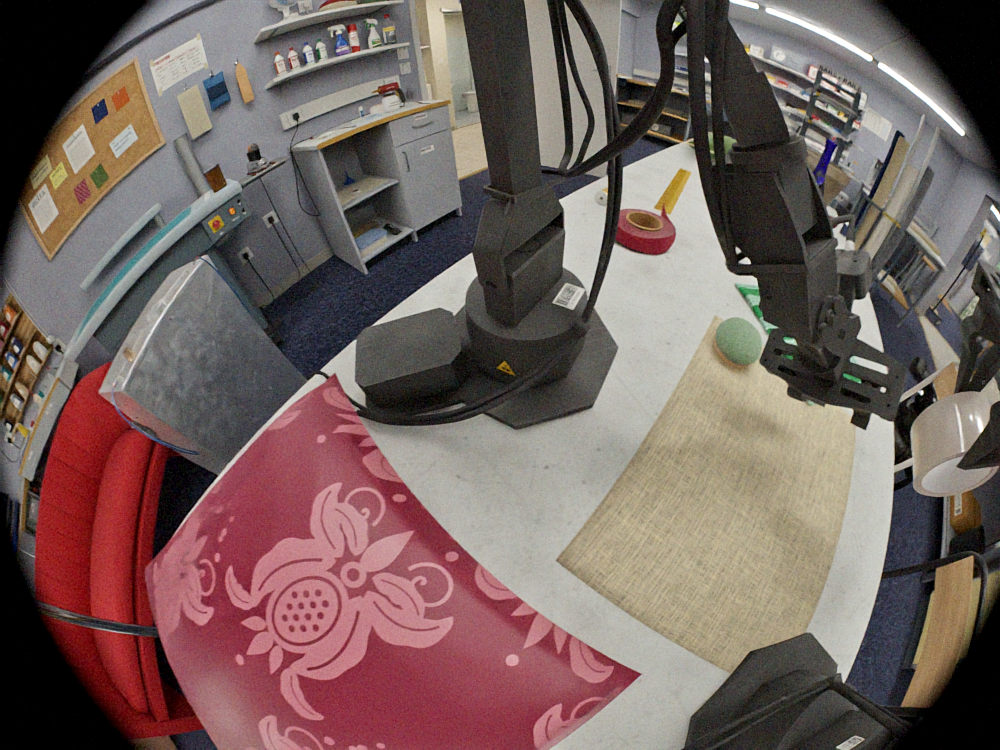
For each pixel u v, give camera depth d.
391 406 0.326
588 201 0.594
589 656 0.161
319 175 1.215
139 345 0.380
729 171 0.121
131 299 0.630
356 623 0.144
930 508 0.646
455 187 1.850
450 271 0.465
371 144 1.416
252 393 0.788
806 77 1.400
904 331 1.451
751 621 0.189
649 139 3.562
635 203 0.596
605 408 0.329
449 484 0.290
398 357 0.305
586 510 0.272
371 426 0.325
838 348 0.135
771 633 0.176
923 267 1.417
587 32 0.125
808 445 0.282
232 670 0.095
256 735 0.068
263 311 1.588
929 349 1.329
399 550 0.184
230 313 0.682
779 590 0.200
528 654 0.152
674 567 0.233
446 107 1.383
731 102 0.082
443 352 0.306
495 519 0.270
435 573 0.180
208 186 0.904
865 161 1.629
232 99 0.734
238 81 0.667
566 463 0.298
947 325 1.592
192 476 1.023
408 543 0.190
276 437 0.227
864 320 0.410
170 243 0.680
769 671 0.147
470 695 0.128
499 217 0.210
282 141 1.147
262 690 0.094
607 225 0.220
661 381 0.344
